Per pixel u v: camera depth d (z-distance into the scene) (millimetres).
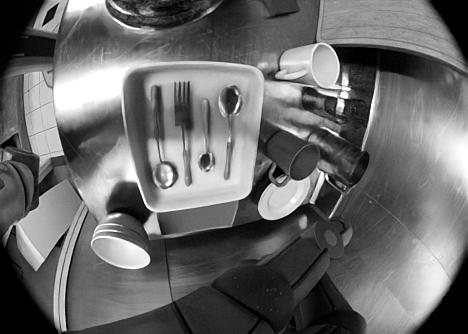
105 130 194
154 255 325
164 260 319
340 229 62
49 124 551
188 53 194
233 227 455
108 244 230
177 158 267
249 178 296
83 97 151
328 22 199
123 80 144
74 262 191
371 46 140
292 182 398
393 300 120
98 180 220
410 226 176
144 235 250
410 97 169
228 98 247
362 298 186
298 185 413
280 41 230
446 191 86
